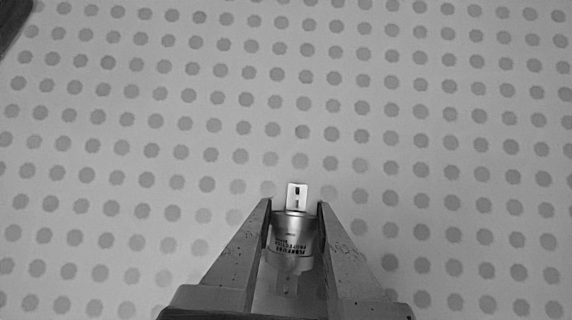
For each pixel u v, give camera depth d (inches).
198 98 6.94
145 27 7.27
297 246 5.31
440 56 7.11
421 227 6.42
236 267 3.90
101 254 6.33
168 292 6.20
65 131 6.81
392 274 6.25
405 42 7.18
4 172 6.65
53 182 6.61
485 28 7.24
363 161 6.67
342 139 6.76
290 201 5.88
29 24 7.29
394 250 6.33
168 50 7.16
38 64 7.11
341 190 6.56
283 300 6.16
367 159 6.68
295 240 5.32
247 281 3.64
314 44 7.18
